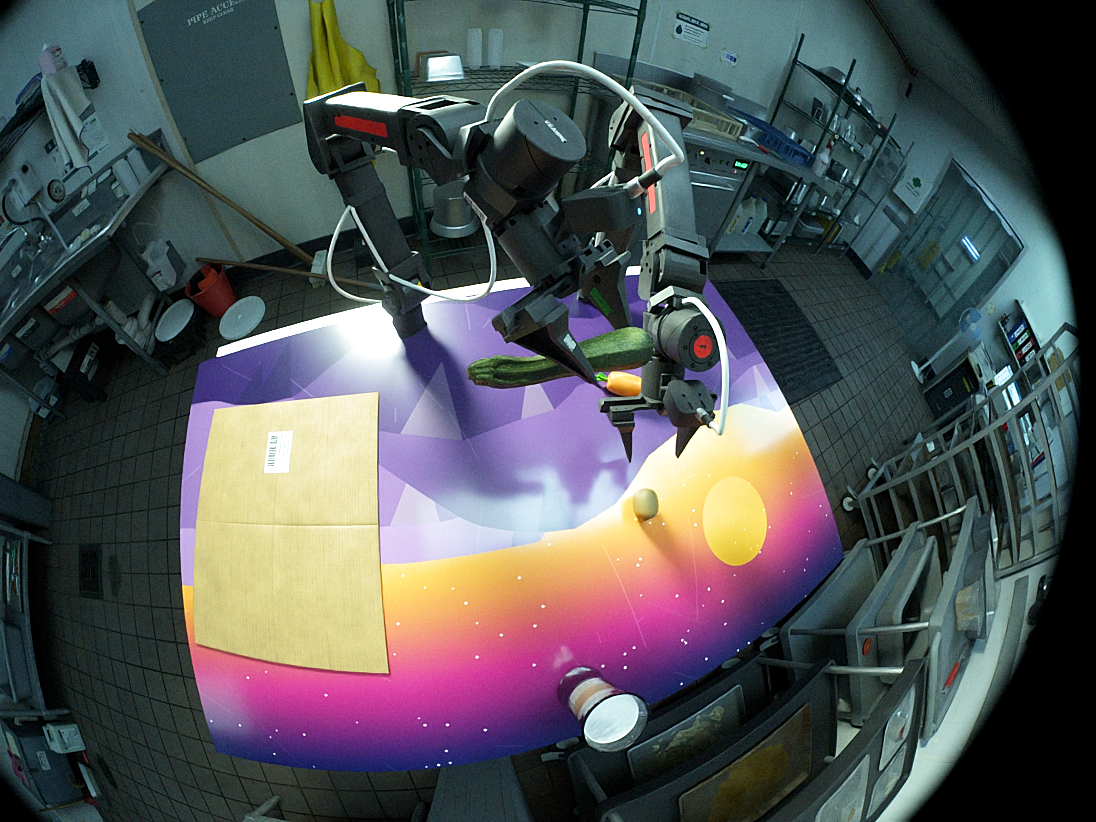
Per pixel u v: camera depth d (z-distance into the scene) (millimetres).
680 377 361
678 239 309
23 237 627
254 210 1427
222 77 769
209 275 1466
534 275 270
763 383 595
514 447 539
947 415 740
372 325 660
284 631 387
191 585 405
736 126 954
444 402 577
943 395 1113
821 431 1269
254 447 530
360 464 520
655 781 357
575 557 454
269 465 515
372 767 288
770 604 380
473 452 535
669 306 327
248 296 1716
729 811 232
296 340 647
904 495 714
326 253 1765
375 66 1005
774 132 1156
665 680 347
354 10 738
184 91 726
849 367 1488
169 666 761
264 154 1192
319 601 415
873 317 1803
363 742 311
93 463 1177
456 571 448
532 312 238
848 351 1564
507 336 280
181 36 496
